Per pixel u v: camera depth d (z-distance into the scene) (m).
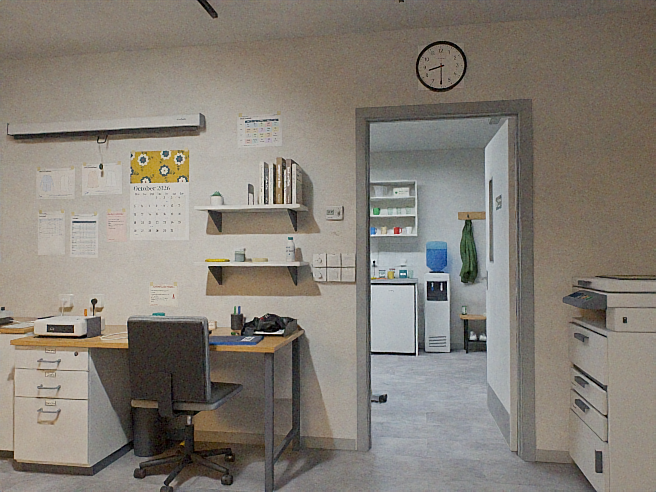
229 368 3.266
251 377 3.241
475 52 3.116
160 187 3.451
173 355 2.580
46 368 2.843
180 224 3.423
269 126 3.328
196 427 3.386
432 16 3.022
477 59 3.113
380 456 3.104
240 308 3.254
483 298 6.659
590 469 2.562
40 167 3.608
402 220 6.838
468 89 3.120
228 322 3.358
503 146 3.339
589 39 3.007
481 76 3.108
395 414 3.928
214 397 2.716
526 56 3.065
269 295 3.314
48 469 2.888
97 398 2.880
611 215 2.974
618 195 2.969
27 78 3.635
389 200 6.871
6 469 2.935
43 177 3.602
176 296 3.421
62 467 2.874
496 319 3.627
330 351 3.242
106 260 3.512
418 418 3.829
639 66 2.959
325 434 3.240
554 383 3.014
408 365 5.690
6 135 3.657
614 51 2.983
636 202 2.952
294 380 3.199
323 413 3.244
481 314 6.660
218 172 3.384
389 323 6.265
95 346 2.773
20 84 3.644
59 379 2.829
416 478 2.795
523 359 3.034
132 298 3.476
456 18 3.048
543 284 3.032
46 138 3.603
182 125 3.327
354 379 3.214
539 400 3.027
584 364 2.647
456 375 5.204
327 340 3.246
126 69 3.506
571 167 3.014
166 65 3.457
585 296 2.483
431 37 3.162
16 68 3.651
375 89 3.216
